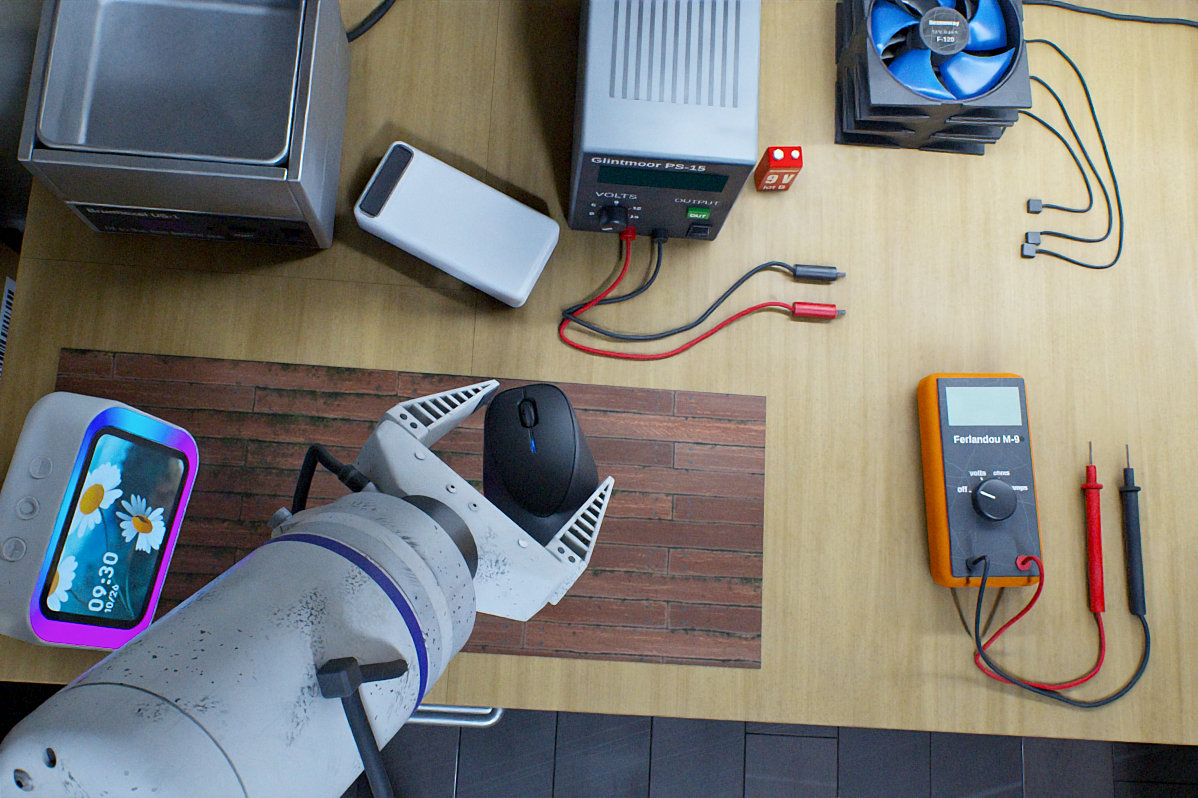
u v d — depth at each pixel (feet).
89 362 2.554
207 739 1.166
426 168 2.606
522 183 2.711
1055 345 2.717
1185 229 2.801
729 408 2.630
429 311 2.632
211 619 1.307
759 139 2.775
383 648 1.412
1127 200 2.806
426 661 1.498
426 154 2.619
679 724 5.225
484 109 2.743
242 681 1.238
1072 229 2.781
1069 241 2.774
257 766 1.195
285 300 2.615
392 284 2.639
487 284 2.570
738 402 2.635
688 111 2.263
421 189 2.594
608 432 2.600
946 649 2.552
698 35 2.297
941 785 5.246
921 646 2.550
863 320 2.698
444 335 2.623
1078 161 2.811
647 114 2.256
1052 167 2.811
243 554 2.491
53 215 2.620
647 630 2.515
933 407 2.565
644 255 2.695
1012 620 2.514
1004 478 2.526
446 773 5.114
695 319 2.671
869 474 2.622
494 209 2.596
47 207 2.623
